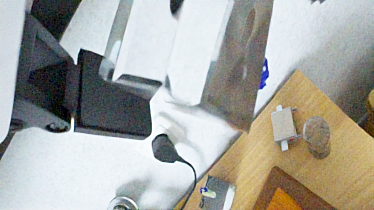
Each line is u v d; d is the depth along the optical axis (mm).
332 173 311
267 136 419
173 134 385
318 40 431
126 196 446
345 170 300
